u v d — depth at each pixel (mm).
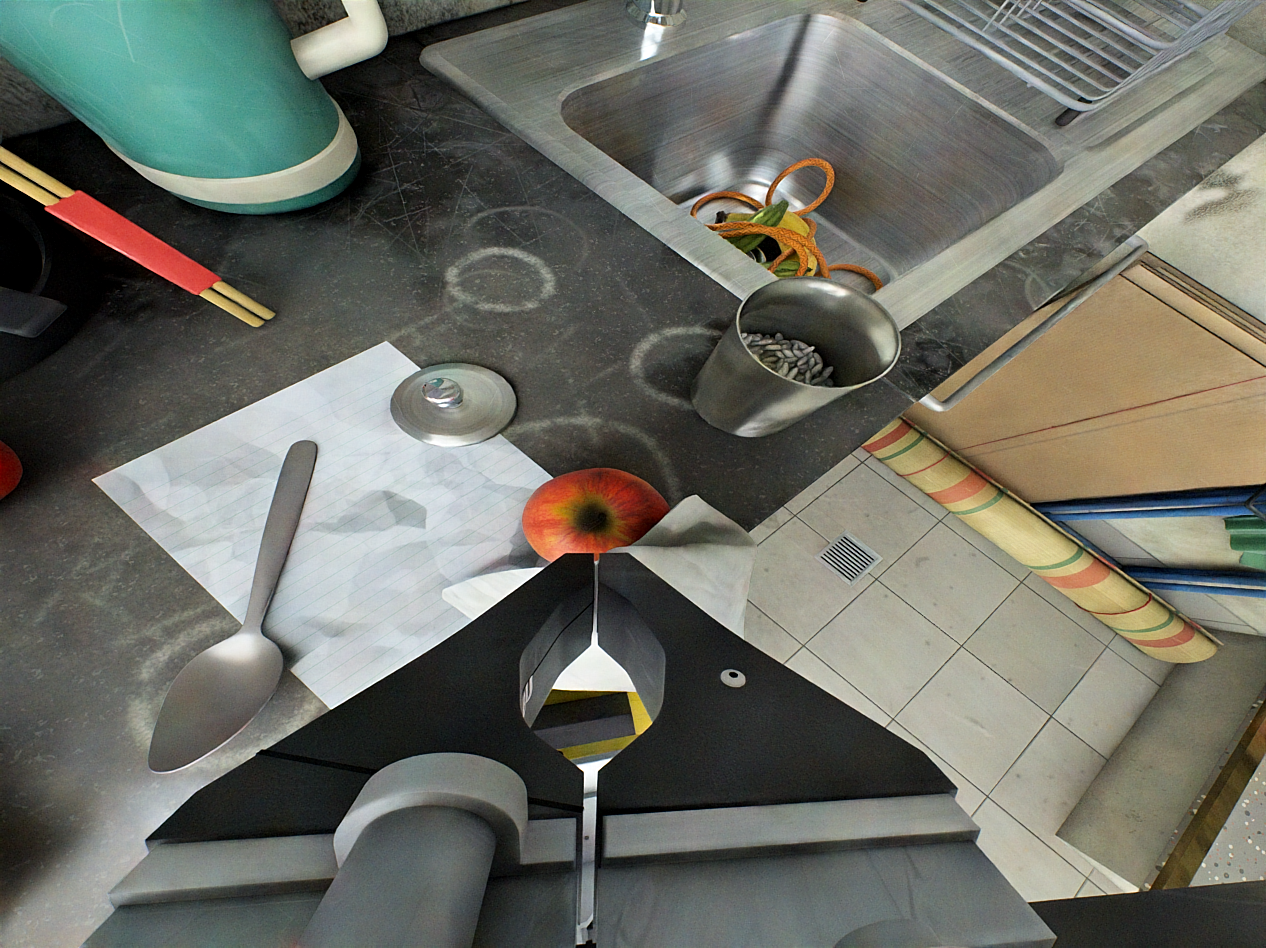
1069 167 346
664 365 249
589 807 439
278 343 225
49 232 207
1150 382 692
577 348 245
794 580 1016
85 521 189
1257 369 594
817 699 59
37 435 198
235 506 198
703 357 253
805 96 438
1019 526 985
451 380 203
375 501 206
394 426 219
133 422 204
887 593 1034
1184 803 836
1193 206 561
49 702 169
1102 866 834
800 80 426
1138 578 1113
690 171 466
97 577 184
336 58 204
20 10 148
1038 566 1012
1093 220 334
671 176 455
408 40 305
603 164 287
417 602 195
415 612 194
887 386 263
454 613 195
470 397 219
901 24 391
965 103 368
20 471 186
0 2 146
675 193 483
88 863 156
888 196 461
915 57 368
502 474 218
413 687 59
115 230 174
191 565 189
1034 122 359
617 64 319
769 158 507
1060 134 358
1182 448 741
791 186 522
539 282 256
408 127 280
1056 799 937
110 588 183
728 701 58
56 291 202
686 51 338
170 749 155
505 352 239
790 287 181
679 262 273
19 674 170
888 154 432
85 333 215
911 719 952
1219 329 592
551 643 84
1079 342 712
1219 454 711
